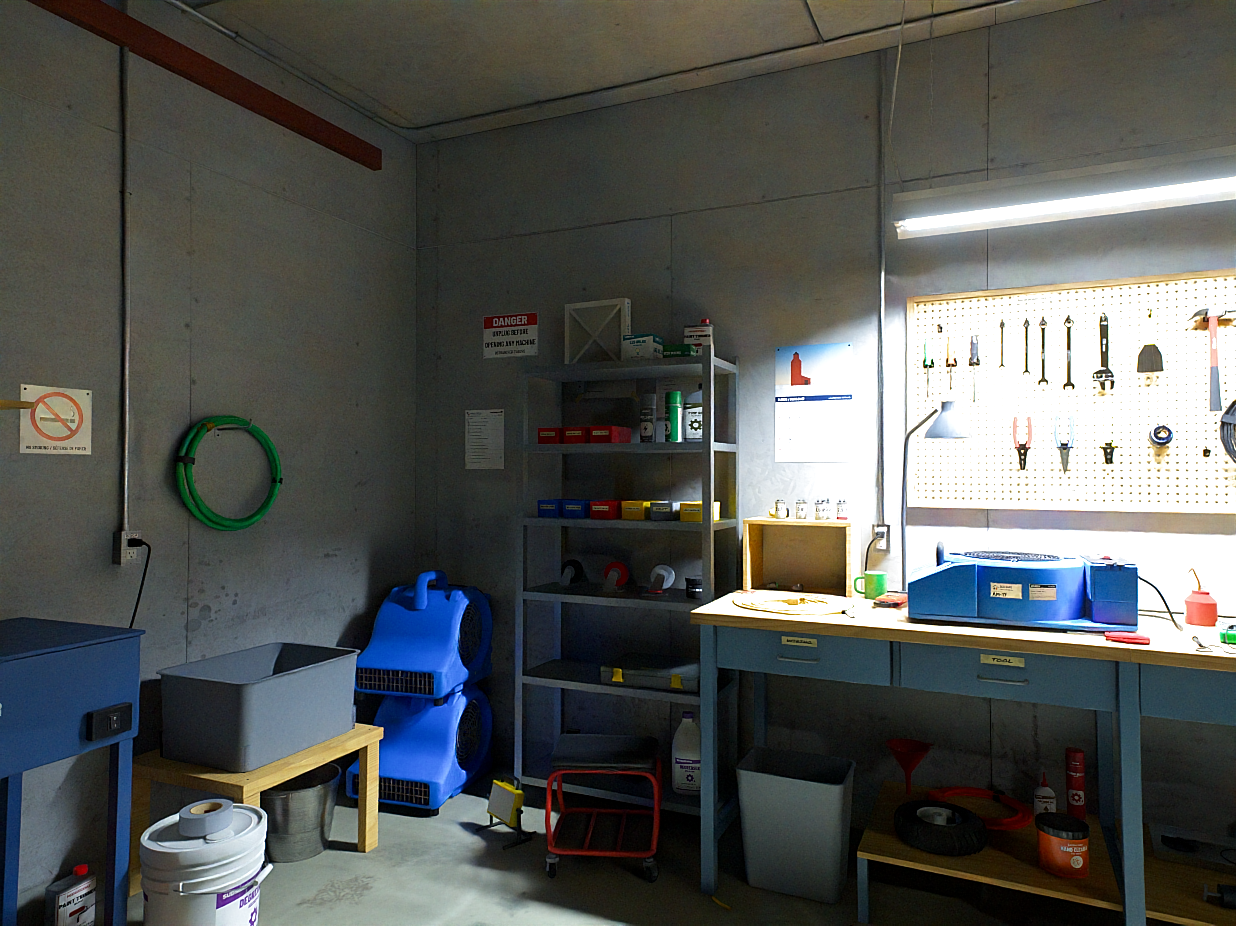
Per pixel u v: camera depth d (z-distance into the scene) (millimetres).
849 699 3169
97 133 2658
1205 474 2698
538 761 3511
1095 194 2409
